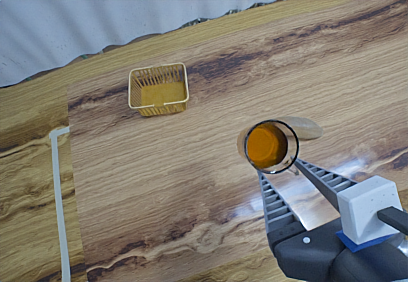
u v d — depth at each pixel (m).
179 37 0.831
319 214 0.548
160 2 0.738
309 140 0.628
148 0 0.724
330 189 0.249
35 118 0.733
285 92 0.698
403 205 0.542
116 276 0.523
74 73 0.800
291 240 0.202
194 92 0.723
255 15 0.851
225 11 0.861
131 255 0.542
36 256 0.556
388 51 0.737
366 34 0.776
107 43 0.835
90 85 0.767
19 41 0.695
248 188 0.587
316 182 0.279
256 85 0.716
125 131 0.683
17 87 0.799
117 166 0.639
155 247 0.546
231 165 0.615
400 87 0.676
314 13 0.835
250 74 0.736
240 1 0.838
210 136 0.655
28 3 0.622
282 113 0.669
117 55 0.818
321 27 0.802
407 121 0.629
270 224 0.237
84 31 0.738
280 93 0.698
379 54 0.735
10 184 0.642
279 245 0.203
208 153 0.634
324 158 0.604
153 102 0.715
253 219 0.556
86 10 0.690
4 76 0.771
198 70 0.759
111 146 0.666
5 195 0.630
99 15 0.721
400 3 0.817
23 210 0.607
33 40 0.702
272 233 0.222
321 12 0.836
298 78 0.715
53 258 0.550
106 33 0.793
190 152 0.639
